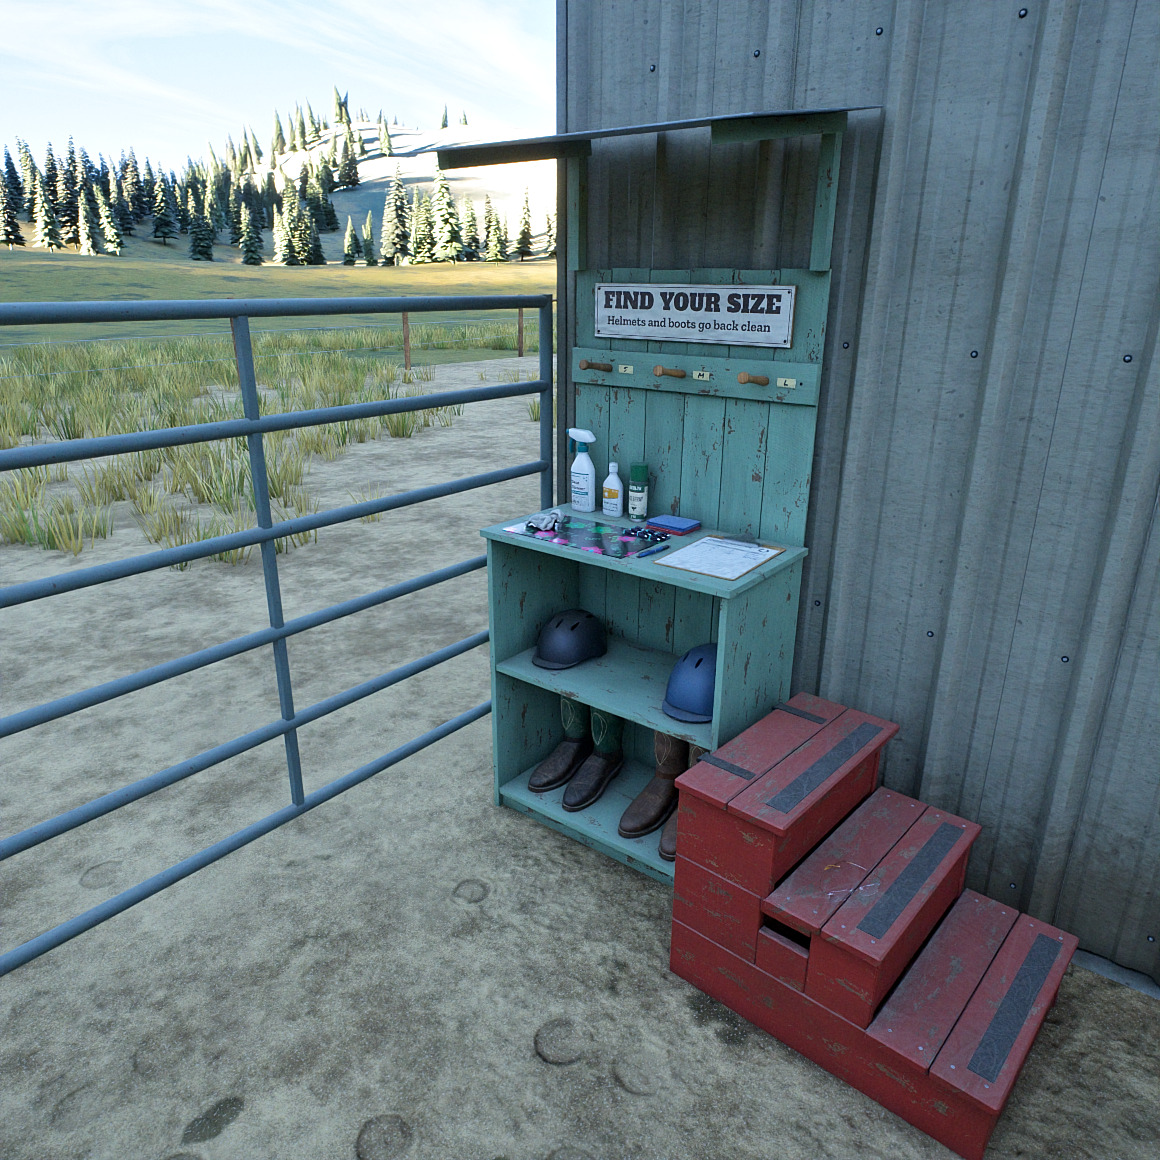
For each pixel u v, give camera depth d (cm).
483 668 368.7
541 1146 165.9
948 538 209.4
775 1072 181.9
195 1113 171.6
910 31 184.2
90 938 216.5
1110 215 173.1
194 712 329.0
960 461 203.0
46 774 287.2
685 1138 167.7
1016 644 206.1
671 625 261.9
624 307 241.1
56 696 340.3
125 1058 183.5
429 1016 194.8
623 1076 180.6
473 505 632.8
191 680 354.9
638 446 252.1
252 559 507.1
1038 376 188.2
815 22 197.1
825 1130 169.6
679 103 222.4
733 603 201.3
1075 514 190.6
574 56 234.3
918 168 192.3
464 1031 191.0
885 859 191.4
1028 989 180.0
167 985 202.5
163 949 213.3
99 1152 163.8
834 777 188.8
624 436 254.2
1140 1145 167.3
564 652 252.8
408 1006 197.4
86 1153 163.6
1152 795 196.3
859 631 230.3
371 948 214.3
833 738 204.9
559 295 258.0
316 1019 193.7
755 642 216.5
